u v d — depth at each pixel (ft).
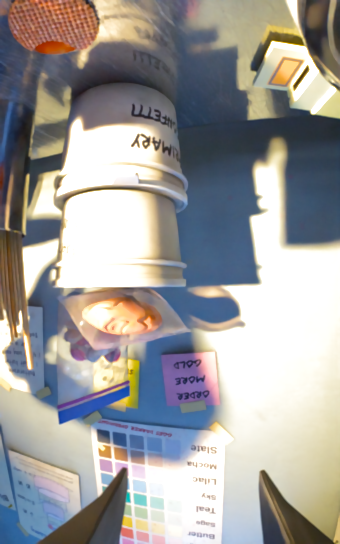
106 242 1.023
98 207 1.046
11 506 2.079
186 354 1.695
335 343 1.456
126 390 1.548
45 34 0.748
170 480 1.680
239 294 1.637
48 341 2.010
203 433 1.641
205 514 1.592
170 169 1.090
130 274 1.018
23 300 1.316
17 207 1.157
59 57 0.895
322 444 1.428
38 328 2.029
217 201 1.702
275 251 1.588
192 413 1.674
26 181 1.220
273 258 1.589
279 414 1.521
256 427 1.554
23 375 2.063
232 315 1.642
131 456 1.770
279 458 1.496
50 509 1.954
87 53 0.890
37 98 1.127
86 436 1.883
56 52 0.853
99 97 1.064
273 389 1.543
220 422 1.620
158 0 0.678
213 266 1.690
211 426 1.628
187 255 1.740
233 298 1.645
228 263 1.665
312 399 1.471
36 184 2.126
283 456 1.490
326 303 1.486
